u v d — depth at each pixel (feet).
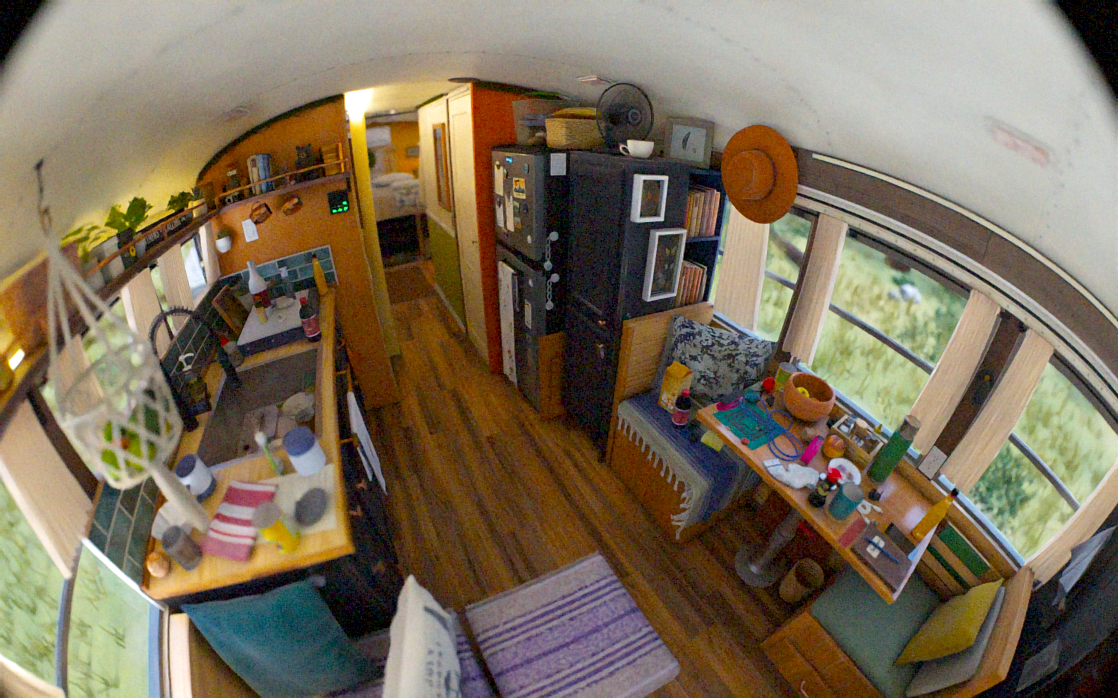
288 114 4.270
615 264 4.803
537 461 7.030
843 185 3.200
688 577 5.118
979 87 0.710
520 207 5.793
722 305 5.601
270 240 5.289
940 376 2.737
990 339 2.193
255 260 5.318
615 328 5.311
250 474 2.847
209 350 4.404
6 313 0.604
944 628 2.004
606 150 4.565
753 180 3.803
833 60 1.573
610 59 3.326
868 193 2.960
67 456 1.270
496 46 3.100
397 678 2.167
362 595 2.943
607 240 4.768
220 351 3.070
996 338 2.089
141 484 2.181
